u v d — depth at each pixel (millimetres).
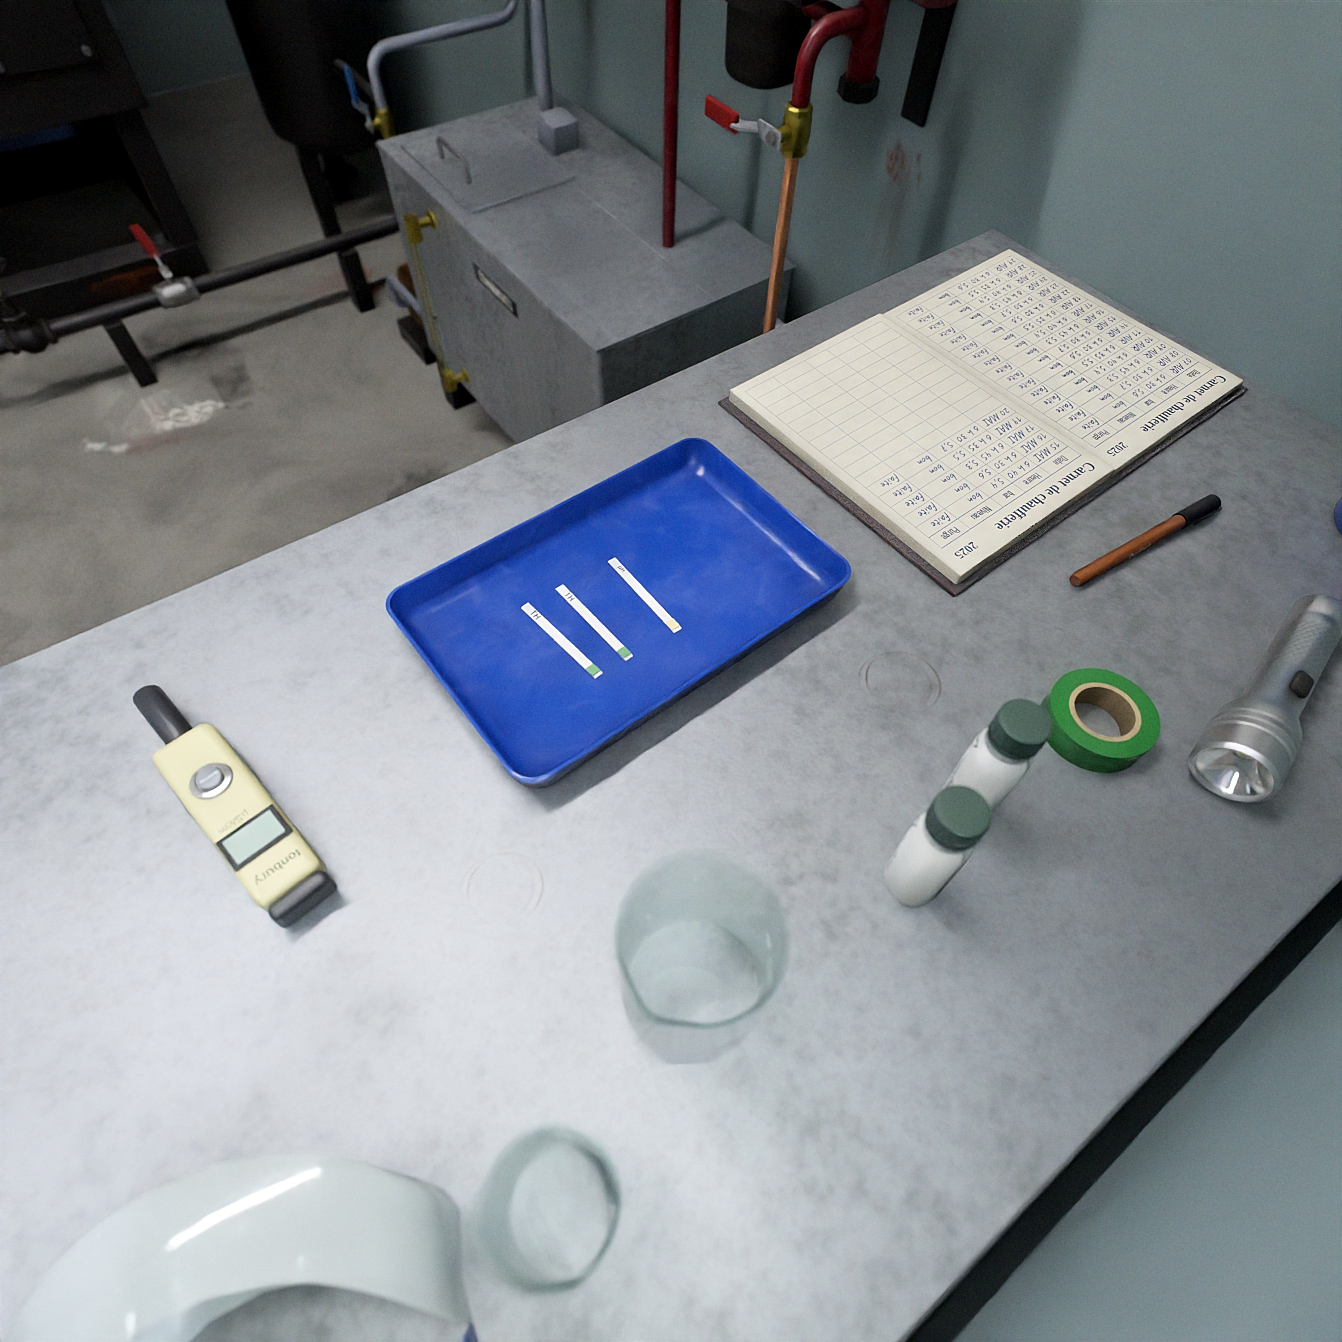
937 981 430
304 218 2443
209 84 2857
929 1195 379
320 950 430
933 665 539
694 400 677
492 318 1541
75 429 1932
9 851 455
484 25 1717
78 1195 372
